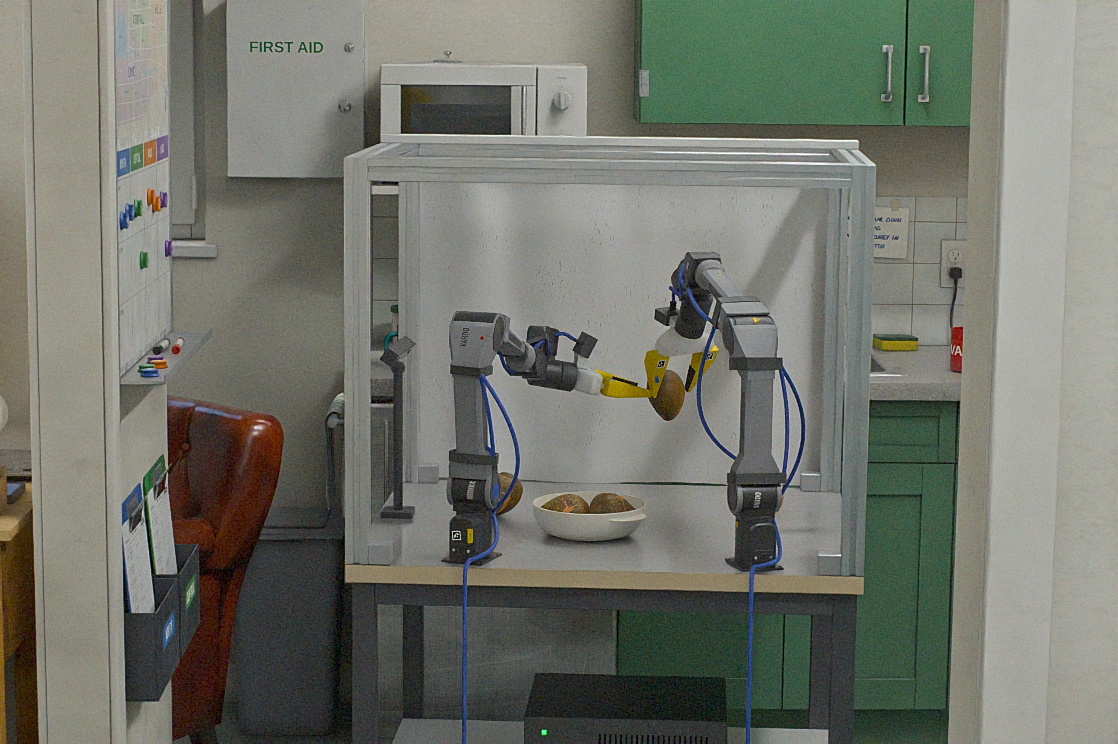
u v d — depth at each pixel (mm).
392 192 5306
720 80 5362
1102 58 1984
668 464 4921
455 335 4147
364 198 4063
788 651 5299
